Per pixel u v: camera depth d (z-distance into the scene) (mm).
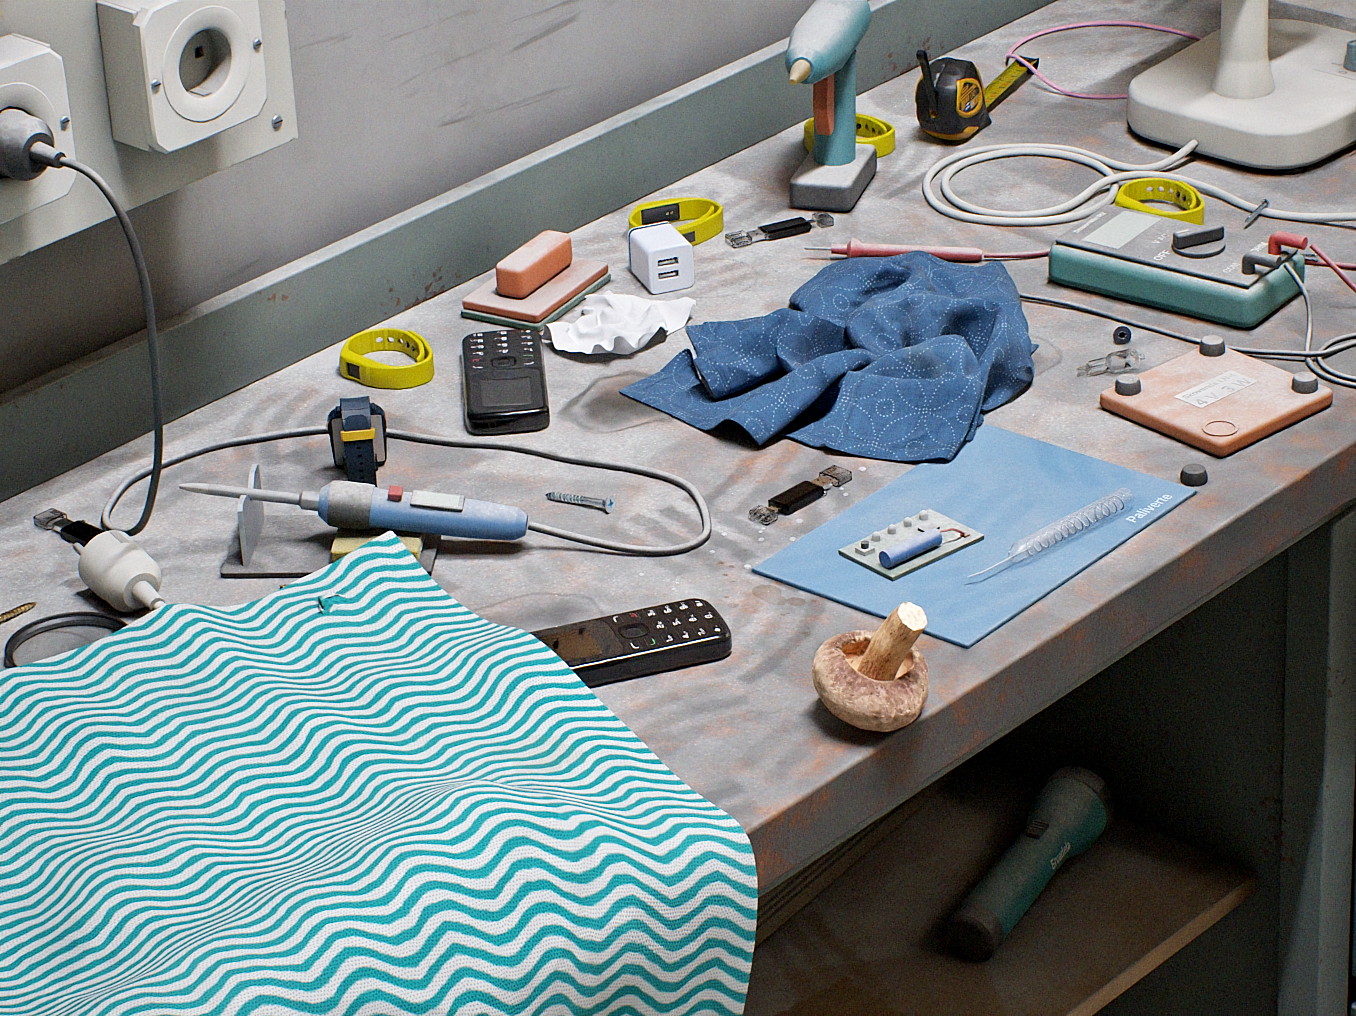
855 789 2030
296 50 2453
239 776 2025
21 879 1949
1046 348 2446
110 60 2185
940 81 2718
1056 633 2133
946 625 2137
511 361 2432
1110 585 2174
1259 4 2673
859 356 2363
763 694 2087
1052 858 2533
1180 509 2249
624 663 2101
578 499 2286
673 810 1977
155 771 2032
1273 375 2369
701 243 2614
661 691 2095
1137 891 2546
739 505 2280
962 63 2727
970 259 2563
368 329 2519
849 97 2650
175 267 2427
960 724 2086
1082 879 2562
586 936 1894
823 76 2583
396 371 2433
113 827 1987
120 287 2398
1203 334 2452
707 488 2301
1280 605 2461
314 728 2049
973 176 2692
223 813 1993
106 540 2202
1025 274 2545
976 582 2178
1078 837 2556
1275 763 2514
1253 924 2581
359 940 1827
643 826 1949
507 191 2581
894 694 2026
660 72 2717
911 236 2607
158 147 2187
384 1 2498
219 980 1796
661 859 1934
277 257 2490
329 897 1851
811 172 2655
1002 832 2617
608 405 2403
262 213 2470
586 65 2658
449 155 2582
